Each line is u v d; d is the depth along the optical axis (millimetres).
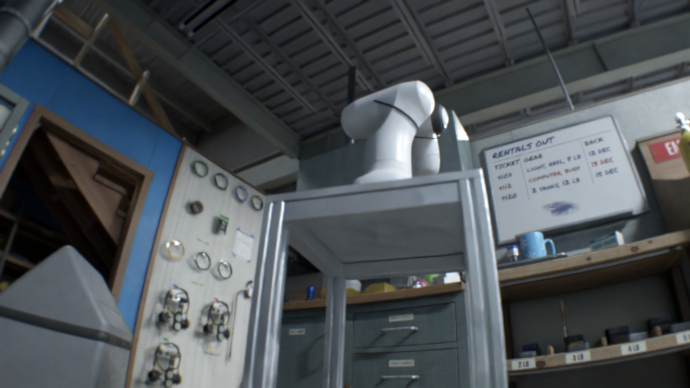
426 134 1229
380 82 3477
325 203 636
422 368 1154
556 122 1757
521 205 1674
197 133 6081
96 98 2425
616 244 1115
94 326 835
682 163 1268
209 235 3159
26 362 719
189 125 5985
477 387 429
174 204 2905
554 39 2883
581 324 1308
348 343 1342
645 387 1063
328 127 4199
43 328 776
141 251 2532
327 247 861
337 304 903
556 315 1381
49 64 2105
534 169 1711
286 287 6571
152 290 2534
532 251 1323
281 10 2809
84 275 891
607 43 2728
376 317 1332
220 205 3356
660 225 1281
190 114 5489
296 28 3007
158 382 2347
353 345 1328
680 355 1026
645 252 972
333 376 817
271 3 2779
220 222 3222
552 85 2881
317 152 4131
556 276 1124
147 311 2449
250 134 5079
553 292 1369
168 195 2847
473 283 497
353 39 3106
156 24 2798
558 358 983
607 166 1506
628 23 2598
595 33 2796
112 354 901
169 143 2980
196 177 3177
